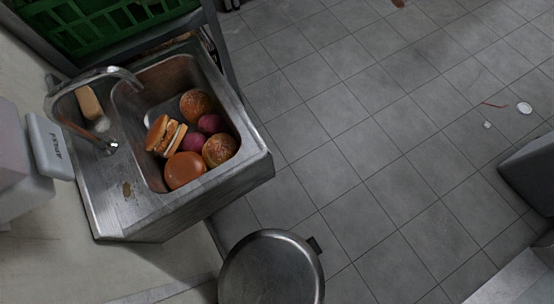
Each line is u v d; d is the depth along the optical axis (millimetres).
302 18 1938
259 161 590
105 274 441
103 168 579
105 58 724
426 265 1290
